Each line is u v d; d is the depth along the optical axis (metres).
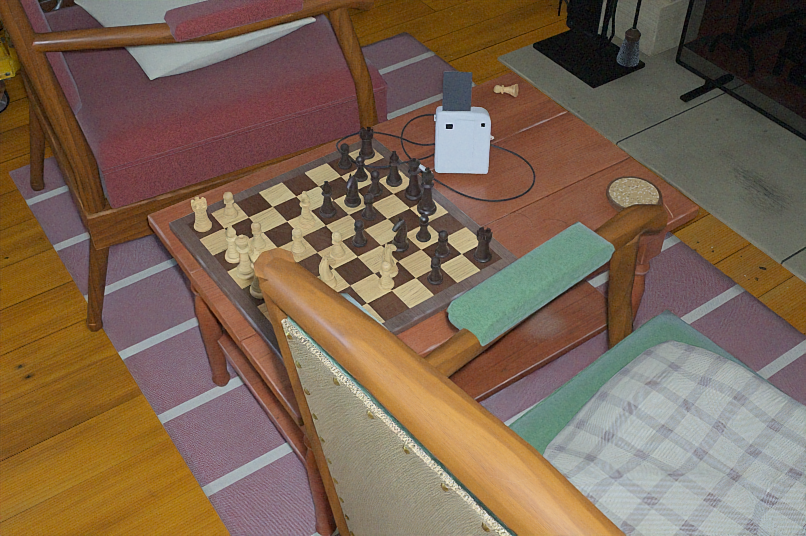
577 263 1.125
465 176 1.632
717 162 2.345
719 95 2.563
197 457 1.709
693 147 2.389
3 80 2.430
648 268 1.685
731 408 1.127
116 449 1.728
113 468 1.698
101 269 1.824
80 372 1.857
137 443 1.738
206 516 1.630
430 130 1.728
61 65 1.568
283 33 1.862
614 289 1.337
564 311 1.789
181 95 1.770
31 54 1.478
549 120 1.754
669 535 1.014
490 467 0.553
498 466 0.552
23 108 2.501
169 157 1.726
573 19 2.696
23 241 2.128
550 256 1.130
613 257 1.276
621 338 1.419
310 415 0.861
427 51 2.708
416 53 2.700
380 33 2.791
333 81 1.824
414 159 1.515
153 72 1.728
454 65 2.669
